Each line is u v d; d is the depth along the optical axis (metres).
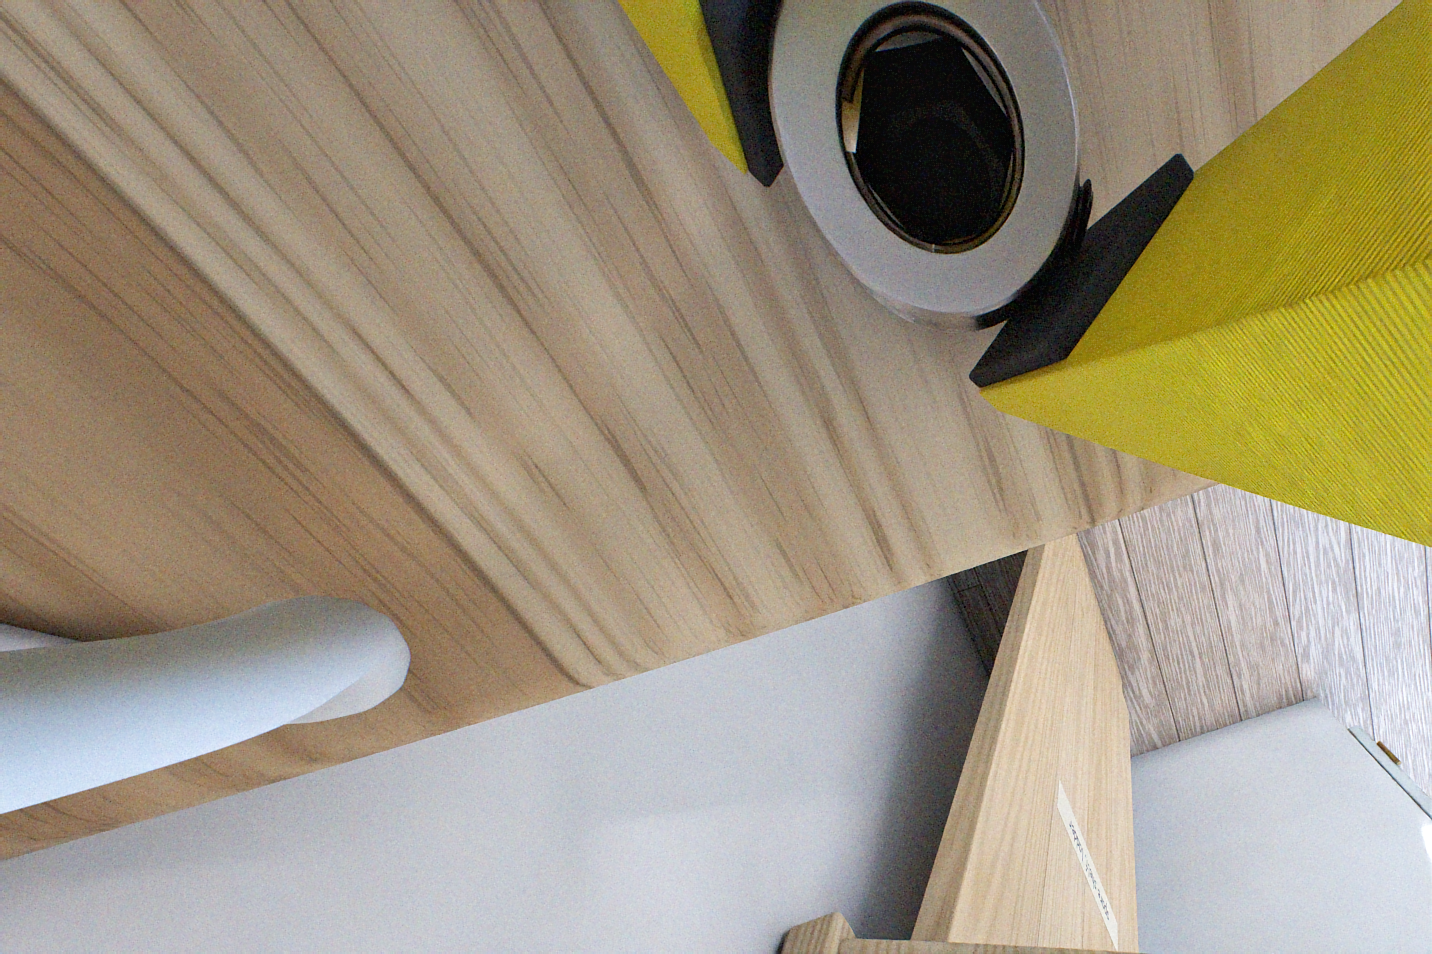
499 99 0.075
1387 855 0.831
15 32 0.072
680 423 0.089
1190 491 0.103
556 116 0.076
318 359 0.083
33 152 0.075
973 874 0.328
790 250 0.082
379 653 0.056
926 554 0.100
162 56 0.073
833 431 0.091
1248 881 0.853
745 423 0.089
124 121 0.075
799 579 0.099
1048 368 0.057
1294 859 0.862
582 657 0.100
